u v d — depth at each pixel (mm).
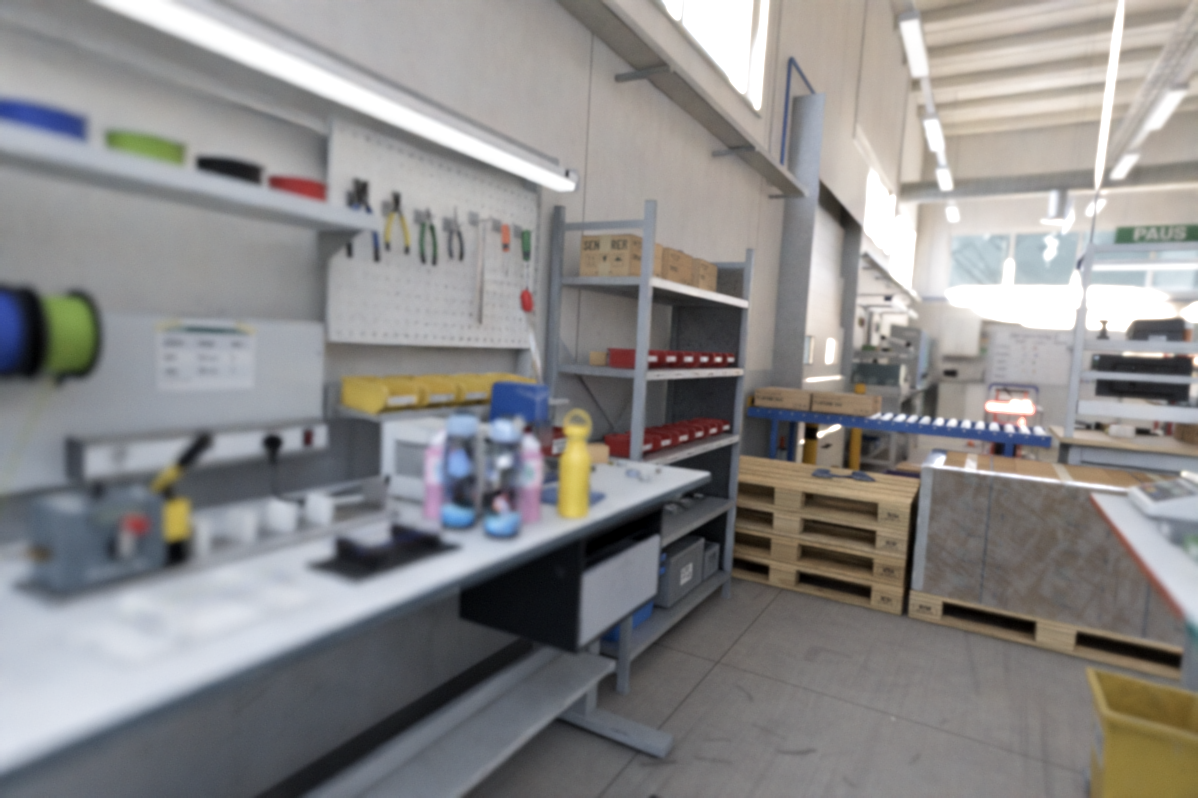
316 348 1646
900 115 10497
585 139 2768
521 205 2305
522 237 2274
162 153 1181
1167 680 2916
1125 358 3824
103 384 1262
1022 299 13180
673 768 2096
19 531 1244
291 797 1804
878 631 3224
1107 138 12508
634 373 2474
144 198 1372
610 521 1574
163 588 1004
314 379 1649
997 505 3211
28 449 1175
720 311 3502
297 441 1552
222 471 1557
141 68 1290
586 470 1508
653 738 2160
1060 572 3102
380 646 2028
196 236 1464
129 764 1446
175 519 1058
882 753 2243
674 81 2966
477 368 2301
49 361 1068
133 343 1299
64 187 1257
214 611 914
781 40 4932
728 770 2102
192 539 1120
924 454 9307
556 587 1667
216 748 1609
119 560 992
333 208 1444
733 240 4429
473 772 1557
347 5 1742
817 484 3787
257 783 1712
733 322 3470
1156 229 9796
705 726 2335
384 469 1606
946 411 13437
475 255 2123
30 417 1173
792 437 5217
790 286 5398
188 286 1458
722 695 2547
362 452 1902
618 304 3136
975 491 3254
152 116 1373
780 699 2544
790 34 5111
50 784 1326
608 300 3050
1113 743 1773
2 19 1117
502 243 2179
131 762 1449
